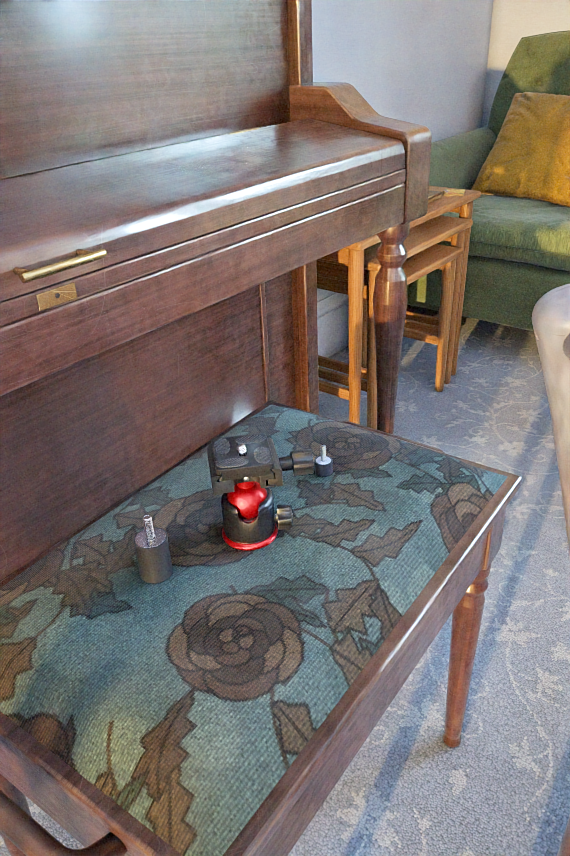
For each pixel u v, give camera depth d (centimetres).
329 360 182.6
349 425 87.3
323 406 195.3
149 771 48.2
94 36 92.2
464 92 248.4
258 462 62.3
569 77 222.3
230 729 50.0
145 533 61.5
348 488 74.1
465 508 73.7
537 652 117.4
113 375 112.6
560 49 222.7
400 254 122.9
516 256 195.6
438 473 76.6
